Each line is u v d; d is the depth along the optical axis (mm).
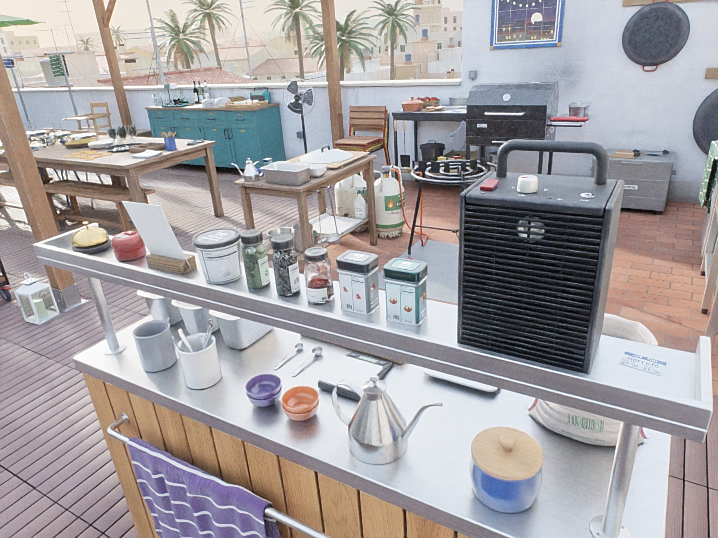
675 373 649
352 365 1153
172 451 1235
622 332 919
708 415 550
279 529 1118
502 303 668
